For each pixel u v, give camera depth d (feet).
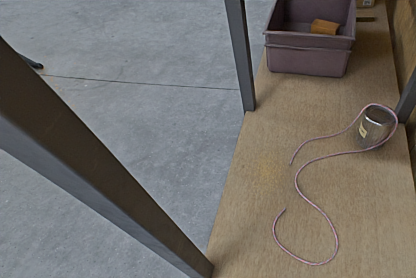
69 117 0.626
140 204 0.941
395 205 2.151
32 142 0.560
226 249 1.987
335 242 1.998
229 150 3.429
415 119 2.654
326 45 2.701
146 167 3.315
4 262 2.715
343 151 2.458
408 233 2.022
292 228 2.065
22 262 2.709
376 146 2.386
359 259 1.926
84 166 0.682
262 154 2.458
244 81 2.450
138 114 3.827
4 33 4.984
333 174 2.324
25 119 0.534
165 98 3.999
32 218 2.970
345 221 2.086
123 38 4.905
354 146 2.487
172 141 3.535
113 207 0.831
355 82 2.984
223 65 4.409
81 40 4.878
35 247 2.790
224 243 2.012
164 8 5.481
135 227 0.981
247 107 2.726
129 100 3.993
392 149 2.460
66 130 0.622
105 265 2.671
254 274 1.886
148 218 1.002
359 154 2.436
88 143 0.687
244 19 2.008
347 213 2.123
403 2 3.458
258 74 3.096
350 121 2.660
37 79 0.550
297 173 2.321
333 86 2.954
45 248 2.781
